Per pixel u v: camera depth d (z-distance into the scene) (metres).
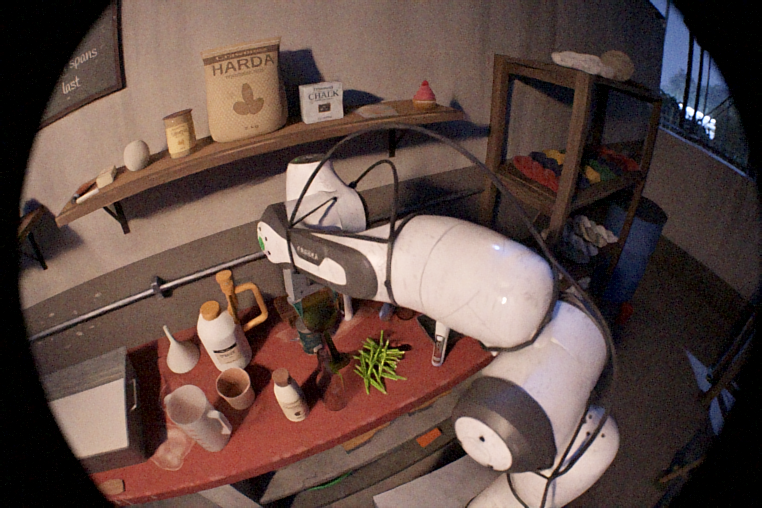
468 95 1.084
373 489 1.186
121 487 0.459
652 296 2.102
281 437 0.692
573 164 0.919
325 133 0.684
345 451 1.012
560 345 0.276
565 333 0.285
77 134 0.502
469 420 0.253
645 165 1.385
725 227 1.661
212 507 0.760
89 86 0.461
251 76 0.585
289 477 0.911
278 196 0.929
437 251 0.316
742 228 1.493
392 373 0.855
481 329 0.286
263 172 0.868
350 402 0.788
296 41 0.719
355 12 0.746
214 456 0.620
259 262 1.002
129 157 0.526
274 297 1.097
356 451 1.014
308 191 0.544
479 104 1.129
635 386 1.484
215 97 0.574
